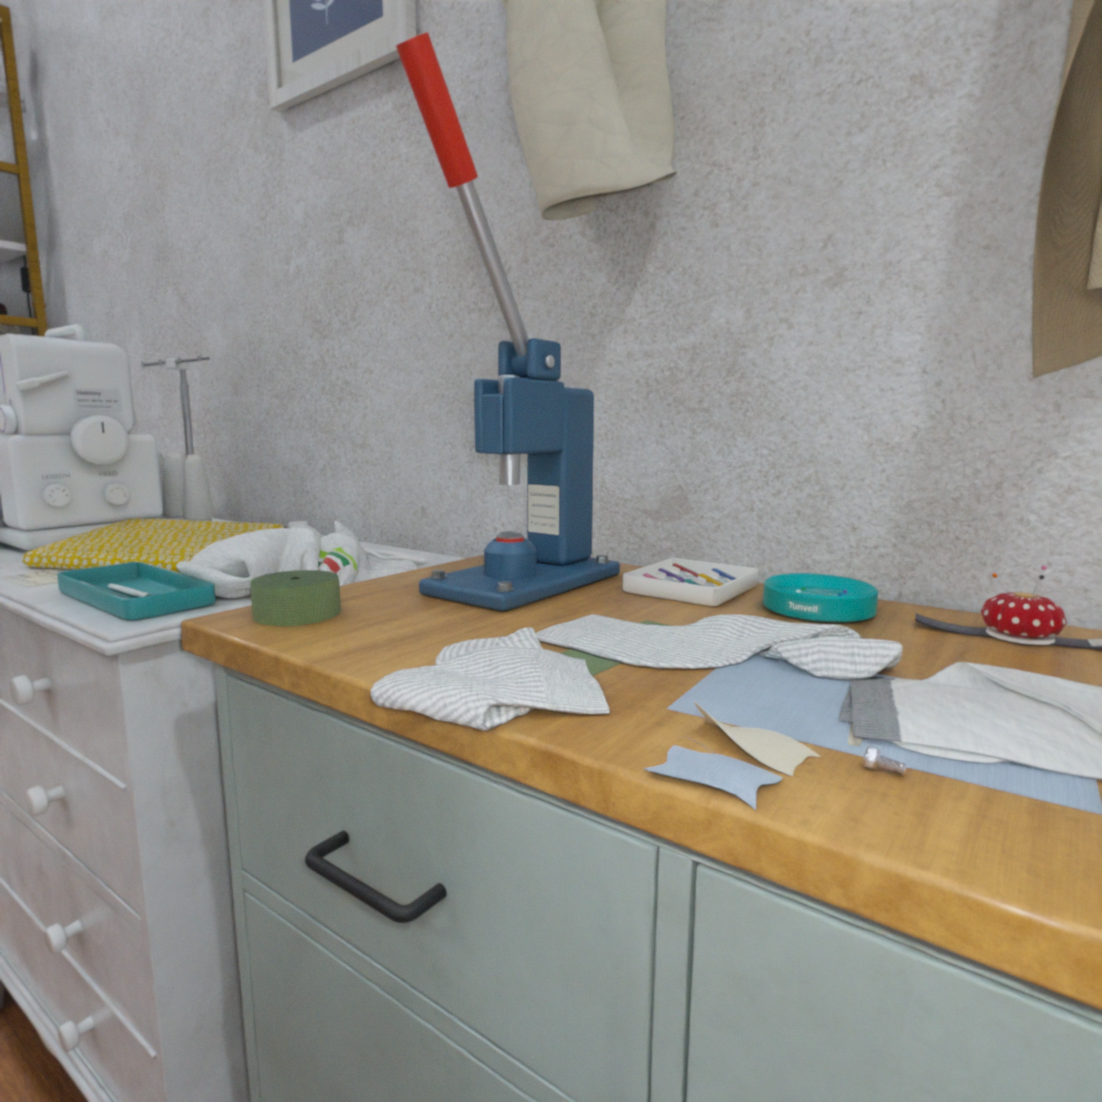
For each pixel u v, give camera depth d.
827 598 0.572
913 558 0.664
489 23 0.867
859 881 0.269
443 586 0.646
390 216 1.015
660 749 0.352
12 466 0.940
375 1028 0.524
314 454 1.203
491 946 0.433
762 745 0.347
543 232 0.862
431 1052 0.486
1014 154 0.577
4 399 0.970
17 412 0.945
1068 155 0.535
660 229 0.770
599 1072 0.393
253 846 0.600
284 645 0.515
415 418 1.042
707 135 0.725
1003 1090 0.267
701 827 0.308
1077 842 0.275
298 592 0.561
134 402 1.576
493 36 0.866
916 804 0.302
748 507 0.754
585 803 0.346
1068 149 0.534
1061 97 0.512
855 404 0.676
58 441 0.974
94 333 1.650
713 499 0.777
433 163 0.952
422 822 0.457
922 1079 0.285
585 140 0.669
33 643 0.752
